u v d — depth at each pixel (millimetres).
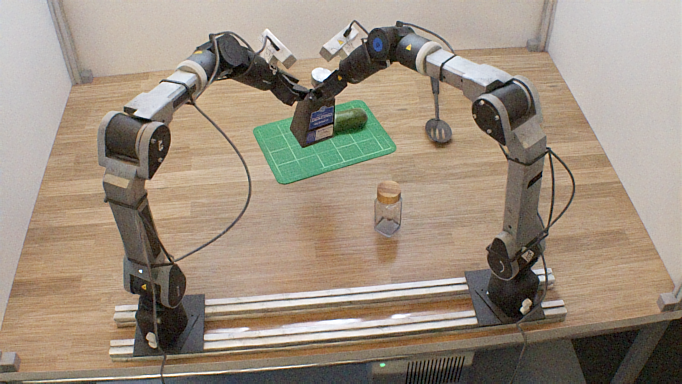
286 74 1297
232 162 1580
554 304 1242
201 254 1381
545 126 1663
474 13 1831
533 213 1102
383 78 1812
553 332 1250
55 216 1461
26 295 1303
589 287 1305
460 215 1451
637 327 1299
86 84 1820
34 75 1533
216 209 1472
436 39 1880
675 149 1267
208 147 1620
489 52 1901
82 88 1807
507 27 1872
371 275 1339
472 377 1785
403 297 1269
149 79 1828
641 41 1361
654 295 1285
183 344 1183
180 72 1058
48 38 1640
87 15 1708
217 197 1499
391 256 1373
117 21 1733
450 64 1061
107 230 1430
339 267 1354
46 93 1611
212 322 1261
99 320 1262
